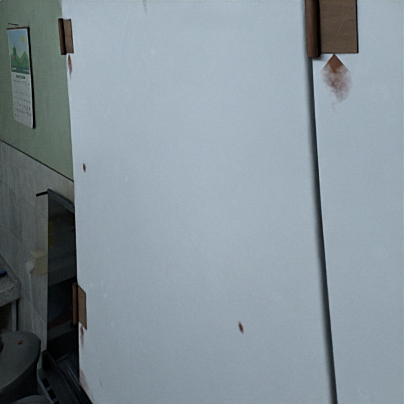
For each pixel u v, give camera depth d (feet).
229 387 1.110
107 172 1.593
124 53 1.421
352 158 0.772
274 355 0.976
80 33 1.691
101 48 1.555
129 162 1.451
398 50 0.691
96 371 1.765
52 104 5.017
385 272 0.748
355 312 0.802
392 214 0.726
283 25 0.868
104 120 1.583
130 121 1.425
